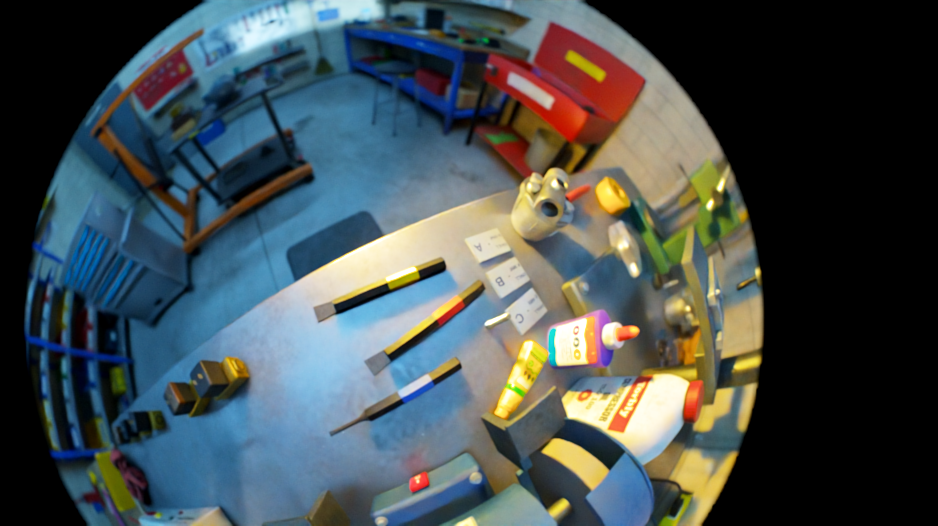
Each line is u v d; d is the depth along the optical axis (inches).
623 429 4.77
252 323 11.13
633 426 4.37
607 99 17.29
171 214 56.63
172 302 48.63
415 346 10.88
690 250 3.07
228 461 9.43
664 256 10.76
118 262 22.46
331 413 10.22
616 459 3.51
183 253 46.99
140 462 8.44
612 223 12.86
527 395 10.30
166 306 48.40
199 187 52.14
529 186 9.12
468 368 10.64
